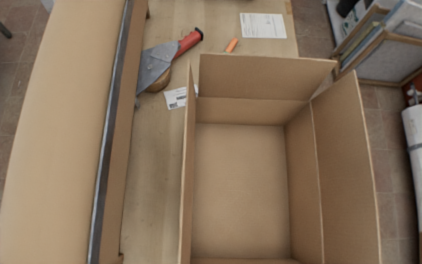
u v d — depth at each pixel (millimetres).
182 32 768
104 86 370
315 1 1911
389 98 1661
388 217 1425
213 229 597
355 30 1425
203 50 749
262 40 761
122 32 404
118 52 391
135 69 523
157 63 670
